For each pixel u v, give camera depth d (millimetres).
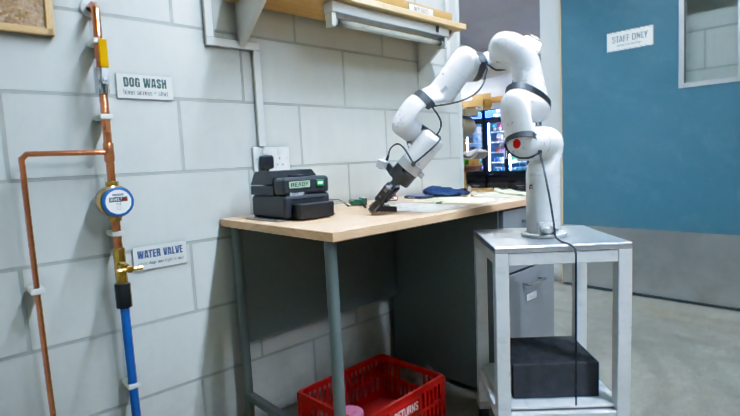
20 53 1204
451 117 2407
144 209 1426
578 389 1337
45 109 1246
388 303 2152
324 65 1858
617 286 1248
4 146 1190
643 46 2785
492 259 1280
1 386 1203
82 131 1307
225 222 1560
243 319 1592
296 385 1828
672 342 2214
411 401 1514
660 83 2742
